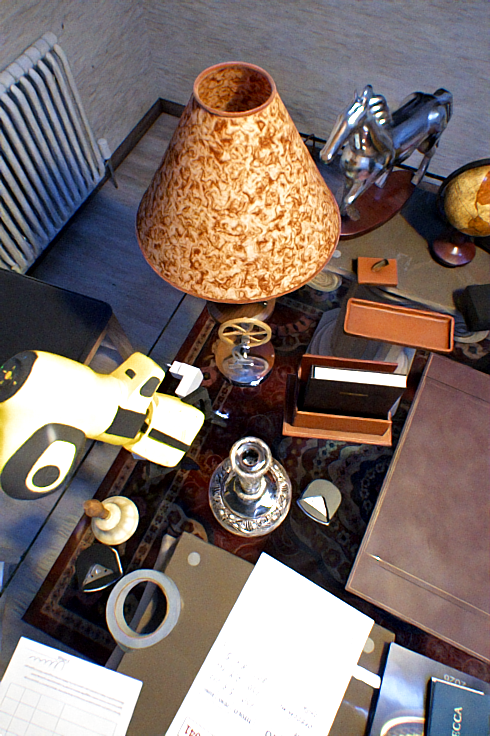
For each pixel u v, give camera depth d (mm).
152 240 741
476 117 1832
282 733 707
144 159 2301
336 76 1926
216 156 609
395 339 988
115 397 613
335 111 2057
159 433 683
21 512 1567
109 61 1960
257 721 713
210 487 843
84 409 577
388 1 1630
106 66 1954
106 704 719
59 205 1824
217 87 666
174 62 2187
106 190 2208
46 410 548
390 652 749
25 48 1566
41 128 1697
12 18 1482
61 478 578
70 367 572
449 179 938
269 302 1017
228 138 593
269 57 1976
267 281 718
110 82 2014
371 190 1168
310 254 733
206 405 761
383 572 800
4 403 526
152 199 727
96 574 785
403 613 773
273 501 814
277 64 1987
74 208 1909
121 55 2014
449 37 1644
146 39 2128
